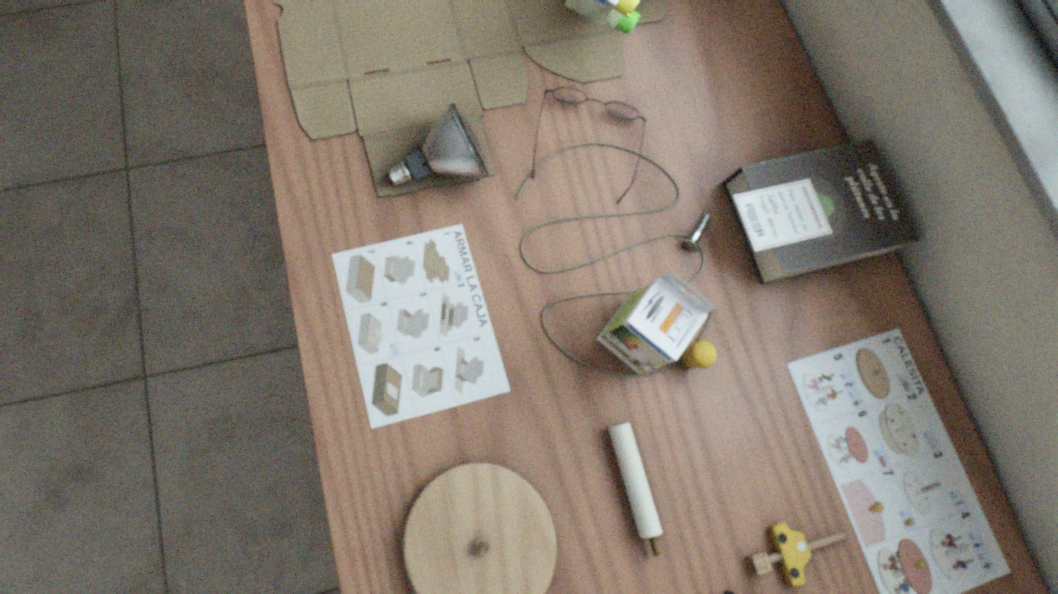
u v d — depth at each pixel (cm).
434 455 86.2
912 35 94.0
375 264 94.8
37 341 158.7
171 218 172.0
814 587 83.1
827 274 98.7
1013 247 84.4
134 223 170.9
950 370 95.9
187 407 155.8
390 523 82.9
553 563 81.0
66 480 148.3
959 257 92.1
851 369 93.6
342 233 96.1
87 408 154.2
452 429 87.5
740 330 94.8
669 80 108.9
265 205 175.0
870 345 95.1
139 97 183.6
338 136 101.5
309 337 90.6
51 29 189.4
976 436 91.3
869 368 93.8
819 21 110.3
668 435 88.9
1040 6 84.5
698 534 84.6
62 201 171.6
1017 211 83.2
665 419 89.7
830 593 82.9
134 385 156.8
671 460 87.8
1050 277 80.4
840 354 94.3
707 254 98.6
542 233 98.1
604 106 106.4
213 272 167.8
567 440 87.9
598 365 91.7
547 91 104.8
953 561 85.1
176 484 149.7
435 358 90.6
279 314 165.2
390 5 110.2
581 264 96.5
